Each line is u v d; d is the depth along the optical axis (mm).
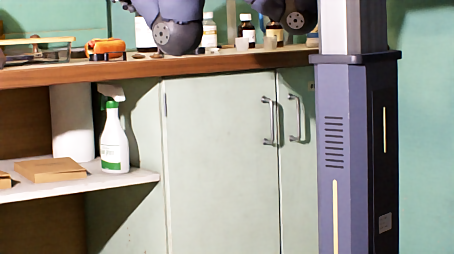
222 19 2797
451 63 2225
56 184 2037
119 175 2127
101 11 2534
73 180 2081
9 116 2438
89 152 2360
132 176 2108
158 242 2181
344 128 1528
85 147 2349
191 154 2142
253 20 2860
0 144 2431
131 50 2586
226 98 2182
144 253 2258
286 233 2319
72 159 2251
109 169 2145
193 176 2151
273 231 2295
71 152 2336
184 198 2143
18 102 2449
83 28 2509
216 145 2178
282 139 2284
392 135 1590
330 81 1535
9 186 2009
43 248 2526
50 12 2451
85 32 2505
